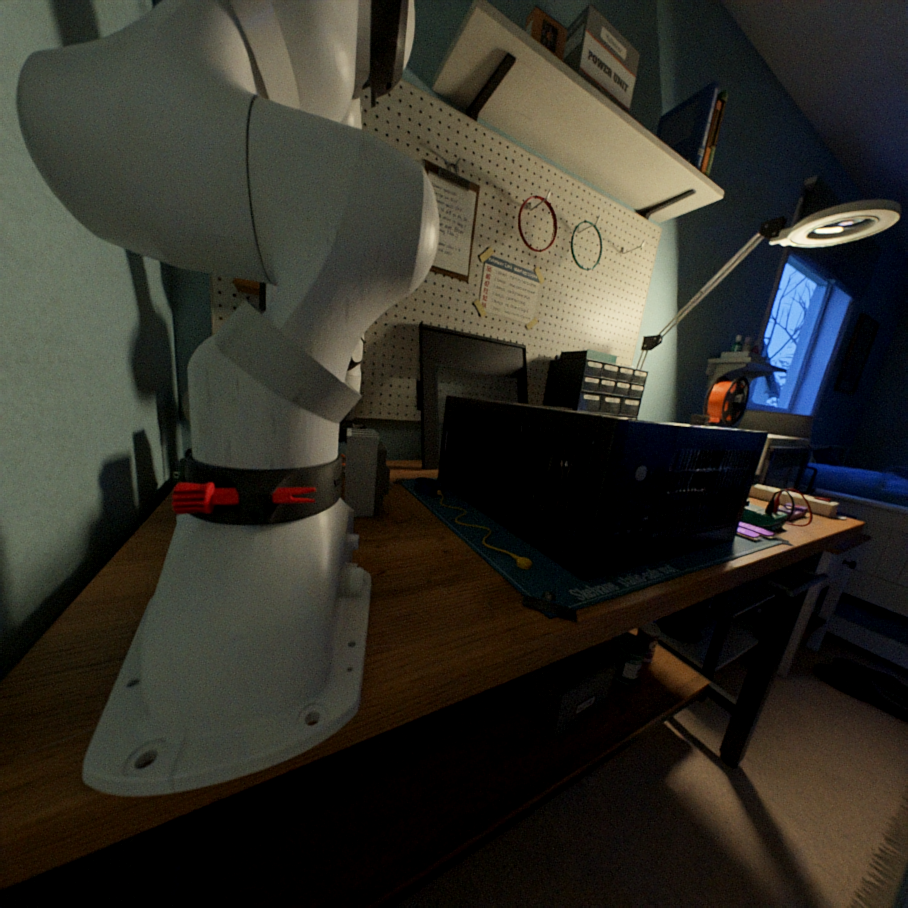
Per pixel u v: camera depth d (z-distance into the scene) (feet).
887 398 9.149
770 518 2.091
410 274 0.806
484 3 1.943
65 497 1.041
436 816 2.024
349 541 0.942
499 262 3.005
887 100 4.427
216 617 0.596
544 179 3.020
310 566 0.718
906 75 4.099
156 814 0.555
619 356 4.052
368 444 1.574
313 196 0.650
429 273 2.741
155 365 1.807
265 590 0.645
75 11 1.094
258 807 1.979
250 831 1.872
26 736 0.571
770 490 2.894
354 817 1.979
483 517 1.800
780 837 2.655
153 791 0.509
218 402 0.701
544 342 3.467
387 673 0.771
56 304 0.999
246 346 0.676
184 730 0.569
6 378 0.815
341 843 1.862
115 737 0.558
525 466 1.584
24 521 0.873
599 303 3.693
